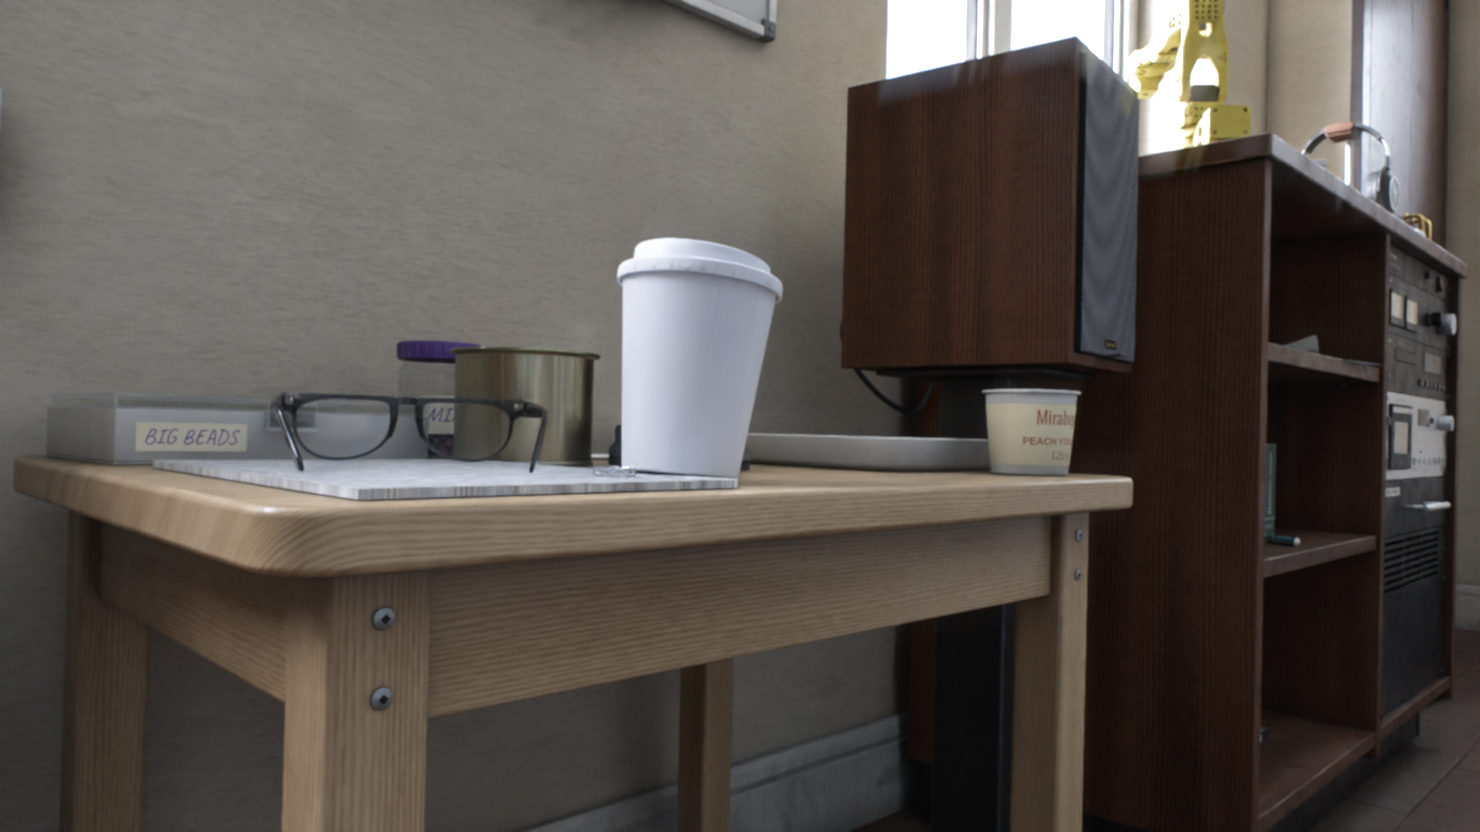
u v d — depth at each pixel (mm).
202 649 489
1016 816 767
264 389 808
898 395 1409
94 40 722
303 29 826
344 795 364
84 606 639
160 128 753
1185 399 1121
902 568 619
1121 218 1028
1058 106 946
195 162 770
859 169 1083
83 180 719
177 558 522
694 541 444
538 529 386
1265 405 1074
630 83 1068
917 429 1380
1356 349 1448
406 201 892
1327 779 1257
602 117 1042
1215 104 1346
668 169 1106
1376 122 2394
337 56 847
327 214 842
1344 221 1362
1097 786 1183
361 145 862
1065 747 749
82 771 639
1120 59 2328
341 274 851
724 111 1165
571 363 699
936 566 645
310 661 369
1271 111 2450
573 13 1015
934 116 1028
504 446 622
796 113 1253
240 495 371
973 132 1000
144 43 745
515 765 977
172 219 759
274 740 816
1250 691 1065
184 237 765
